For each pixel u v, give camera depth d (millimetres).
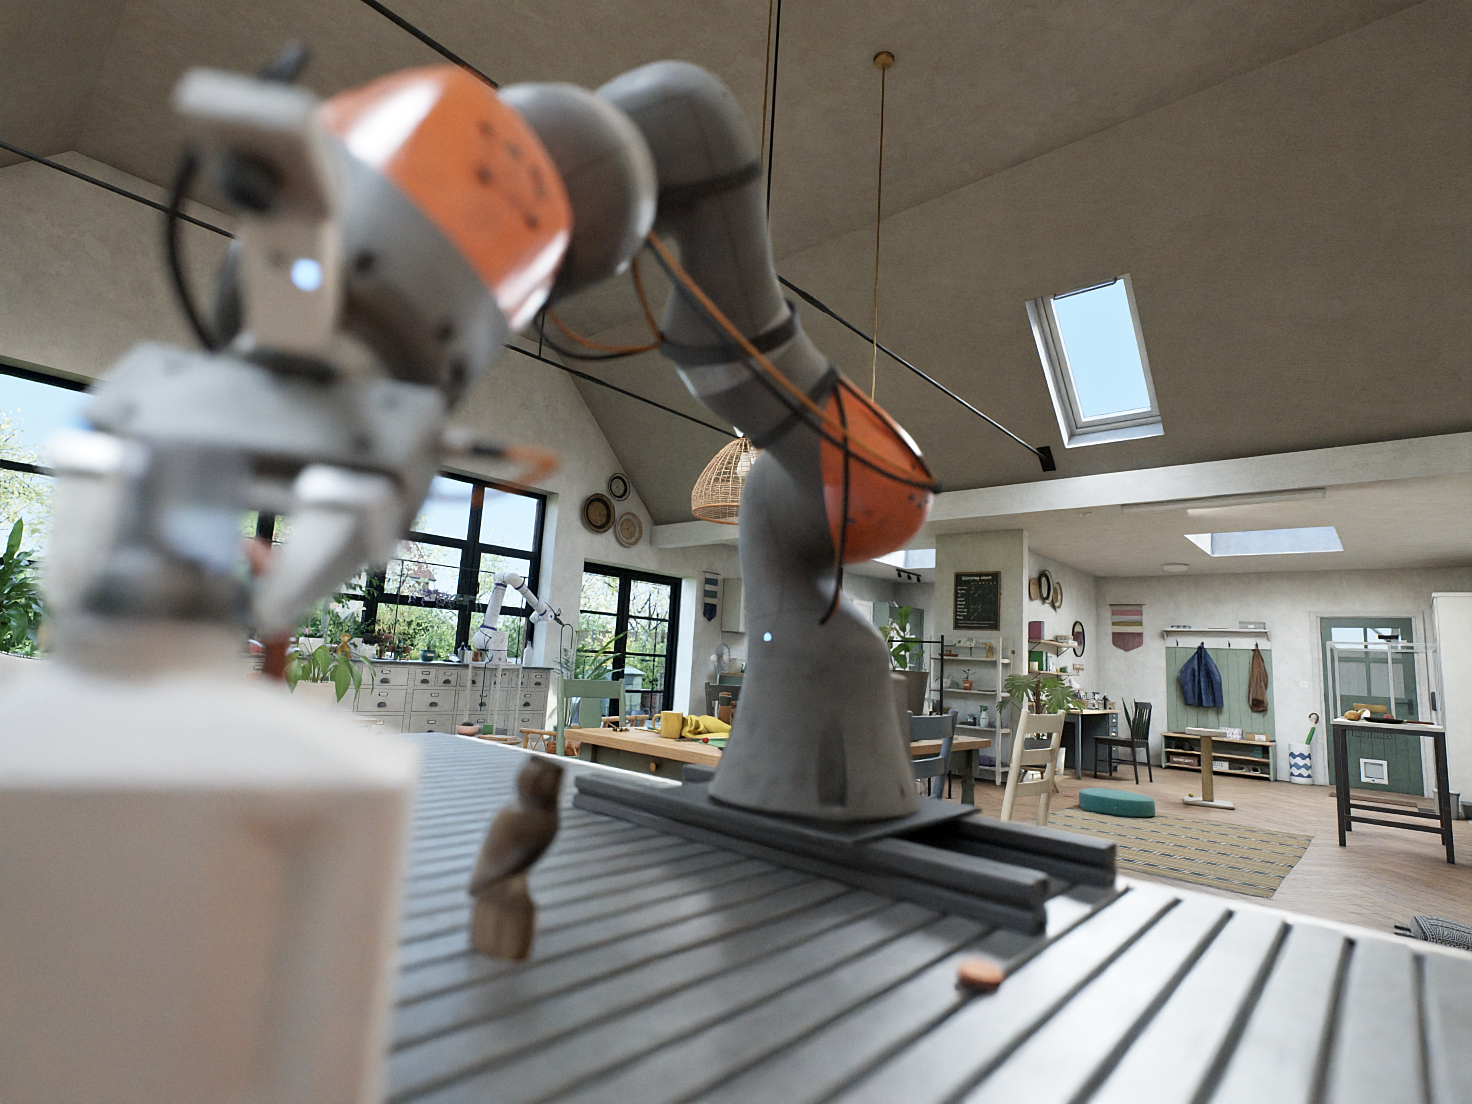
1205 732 6863
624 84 644
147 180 5496
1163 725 10247
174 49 4238
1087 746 9082
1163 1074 385
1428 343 4238
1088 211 4720
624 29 3919
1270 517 6697
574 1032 399
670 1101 336
